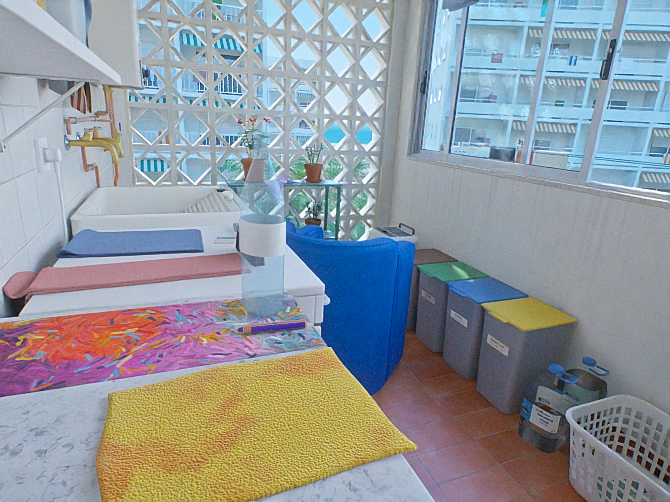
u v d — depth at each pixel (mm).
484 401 1940
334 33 2830
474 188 2412
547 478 1526
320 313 970
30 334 633
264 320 717
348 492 393
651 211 1534
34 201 1023
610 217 1678
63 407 484
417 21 2829
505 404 1843
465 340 2056
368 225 3366
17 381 524
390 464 428
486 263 2361
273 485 390
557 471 1560
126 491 375
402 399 1922
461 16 2471
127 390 511
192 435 447
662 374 1535
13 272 857
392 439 455
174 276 917
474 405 1908
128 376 546
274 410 493
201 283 914
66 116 1425
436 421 1791
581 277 1815
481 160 2395
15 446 425
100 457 410
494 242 2291
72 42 455
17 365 556
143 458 412
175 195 1928
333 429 467
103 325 671
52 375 539
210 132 2711
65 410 479
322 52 2824
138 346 616
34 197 1025
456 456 1605
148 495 374
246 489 384
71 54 473
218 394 515
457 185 2552
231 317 721
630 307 1628
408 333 2538
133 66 1951
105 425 453
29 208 983
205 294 859
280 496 385
